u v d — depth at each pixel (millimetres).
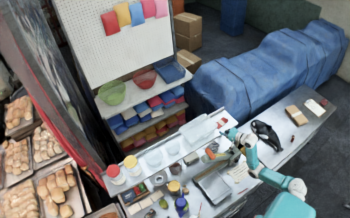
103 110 1984
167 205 1325
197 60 3376
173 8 4965
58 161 1813
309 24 2848
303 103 2031
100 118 2465
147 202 1374
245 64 2288
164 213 1316
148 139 2589
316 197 2011
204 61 3929
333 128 2629
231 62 2179
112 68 2026
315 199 1997
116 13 1646
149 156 1315
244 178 1442
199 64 3444
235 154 1473
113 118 2187
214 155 1240
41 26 1183
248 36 4553
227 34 4655
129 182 1197
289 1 3633
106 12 1626
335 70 3247
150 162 1284
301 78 2408
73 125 966
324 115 1898
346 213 1800
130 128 2334
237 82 1919
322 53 2468
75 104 1398
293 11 3678
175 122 2727
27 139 2003
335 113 2815
